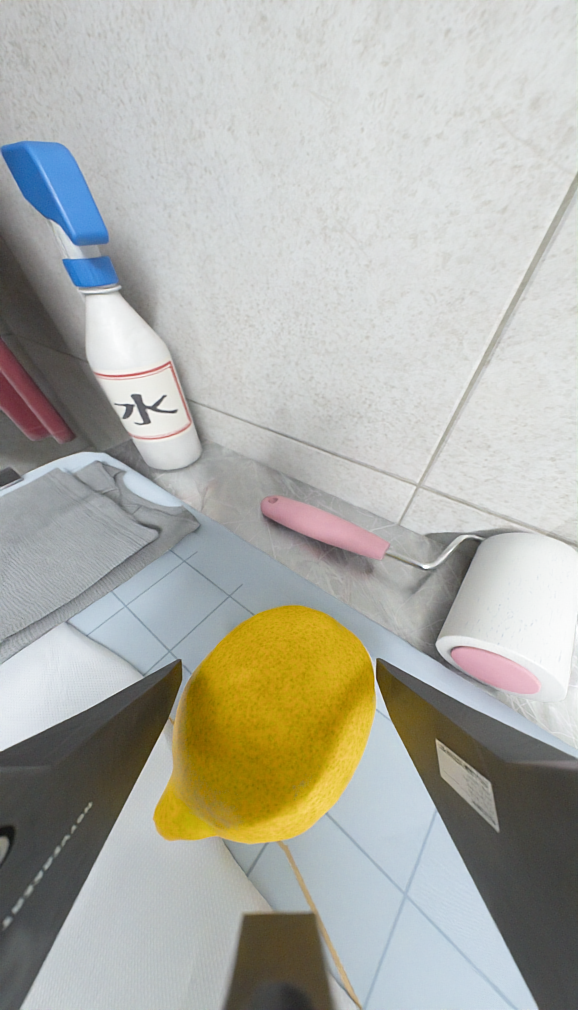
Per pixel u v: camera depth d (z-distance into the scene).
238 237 0.174
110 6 0.138
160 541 0.216
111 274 0.200
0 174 0.272
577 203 0.097
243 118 0.135
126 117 0.167
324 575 0.220
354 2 0.097
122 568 0.201
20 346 0.607
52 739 0.062
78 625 0.179
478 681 0.167
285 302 0.183
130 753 0.077
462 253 0.121
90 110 0.178
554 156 0.094
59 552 0.207
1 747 0.137
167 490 0.297
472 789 0.063
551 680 0.126
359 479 0.249
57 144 0.151
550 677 0.124
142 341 0.225
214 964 0.095
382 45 0.099
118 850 0.113
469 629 0.144
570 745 0.146
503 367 0.138
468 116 0.098
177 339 0.274
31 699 0.151
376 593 0.208
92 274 0.193
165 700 0.095
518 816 0.053
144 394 0.246
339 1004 0.089
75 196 0.158
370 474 0.237
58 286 0.345
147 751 0.085
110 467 0.291
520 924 0.053
